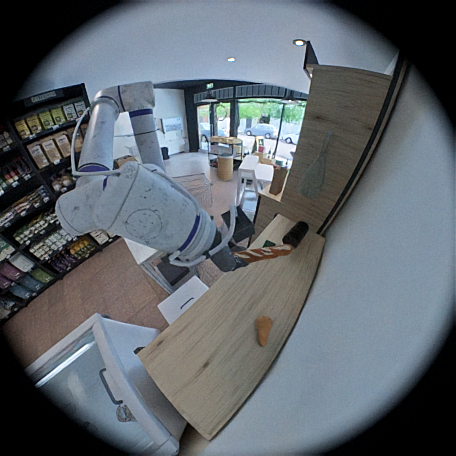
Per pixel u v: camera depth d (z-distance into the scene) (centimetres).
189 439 20.5
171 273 125.1
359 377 9.2
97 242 164.9
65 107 61.3
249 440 11.2
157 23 32.7
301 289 56.1
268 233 83.5
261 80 153.3
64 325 81.6
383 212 26.9
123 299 120.1
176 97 410.7
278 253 36.3
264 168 211.6
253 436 11.8
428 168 11.9
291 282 59.1
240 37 54.2
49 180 86.6
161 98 374.1
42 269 97.2
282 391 19.9
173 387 28.0
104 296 118.3
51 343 62.5
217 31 47.6
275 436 9.5
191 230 18.0
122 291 126.7
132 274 144.3
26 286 77.4
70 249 127.8
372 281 20.4
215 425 19.6
